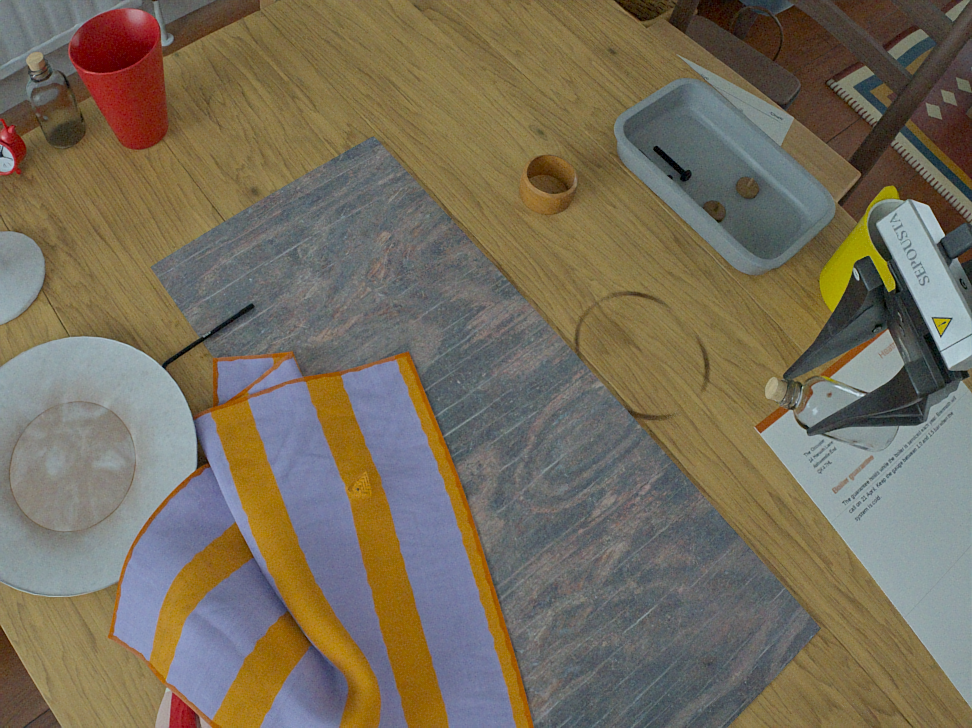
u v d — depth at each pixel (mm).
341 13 799
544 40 817
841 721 578
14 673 1160
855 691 589
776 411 677
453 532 599
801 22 2014
